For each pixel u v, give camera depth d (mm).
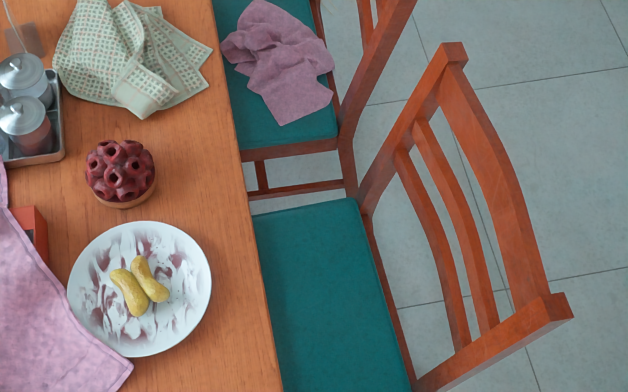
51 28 1147
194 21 1161
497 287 1764
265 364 916
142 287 927
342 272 1282
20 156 1037
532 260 834
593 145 1956
